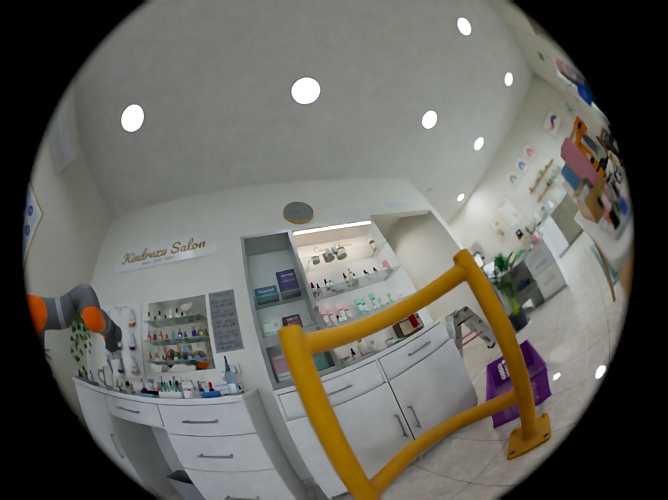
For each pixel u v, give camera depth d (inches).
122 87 19.30
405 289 65.45
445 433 16.31
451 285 25.45
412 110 77.38
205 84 40.59
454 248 91.21
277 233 56.20
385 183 109.44
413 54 50.06
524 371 12.80
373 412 28.93
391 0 24.80
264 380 39.58
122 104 24.76
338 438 13.72
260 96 53.82
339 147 85.70
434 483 9.74
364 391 32.46
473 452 12.84
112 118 25.27
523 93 64.85
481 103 77.26
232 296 51.85
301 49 42.77
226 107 51.77
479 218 168.99
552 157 69.30
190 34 20.72
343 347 48.97
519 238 122.60
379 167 104.74
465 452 14.49
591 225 6.76
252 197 79.90
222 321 46.49
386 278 63.82
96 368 17.29
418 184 129.83
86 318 10.17
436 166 119.45
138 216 59.89
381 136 87.12
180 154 56.81
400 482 14.56
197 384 33.39
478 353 70.45
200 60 31.92
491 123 94.08
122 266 44.32
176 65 28.26
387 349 39.15
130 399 12.93
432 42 43.35
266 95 54.38
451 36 38.06
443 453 18.63
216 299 49.93
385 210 91.95
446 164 120.89
